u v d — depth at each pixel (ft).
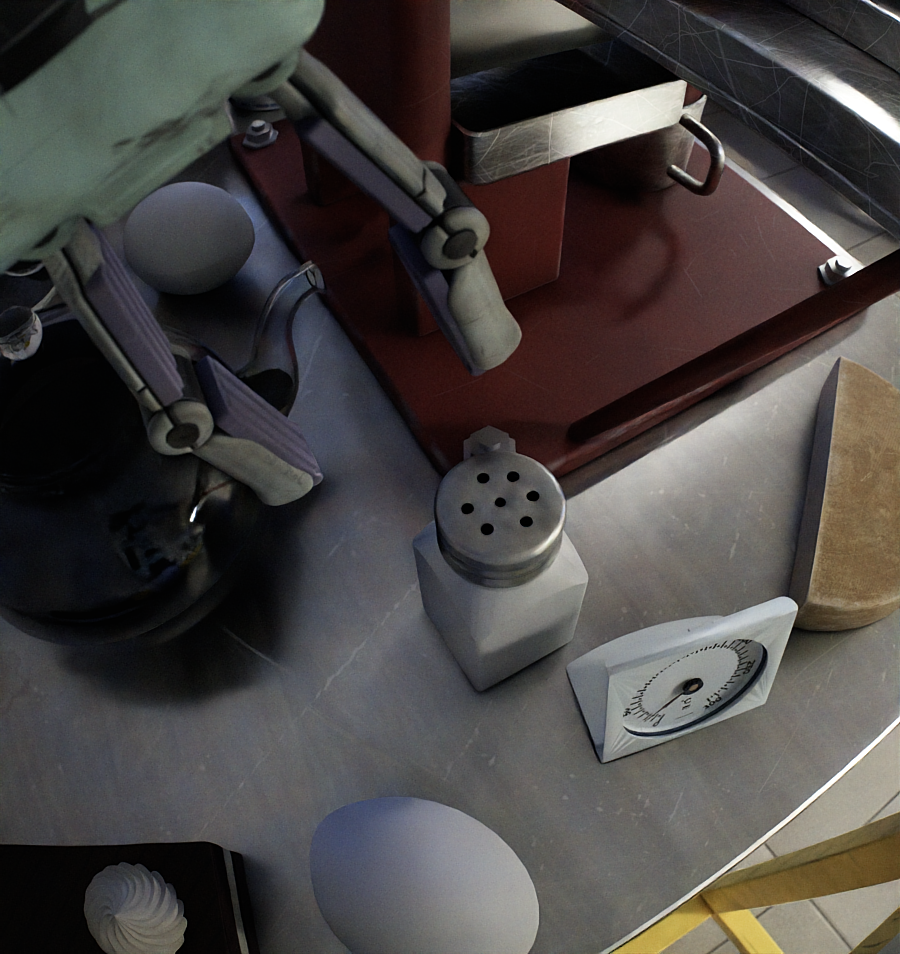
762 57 0.608
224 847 0.807
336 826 0.703
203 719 0.910
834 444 1.112
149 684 0.931
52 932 0.594
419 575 0.938
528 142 1.048
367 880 0.637
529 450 1.148
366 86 1.001
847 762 0.911
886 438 1.126
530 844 0.844
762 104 0.635
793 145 0.627
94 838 0.785
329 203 1.480
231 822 0.829
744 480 1.187
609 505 1.150
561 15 0.984
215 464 0.455
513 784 0.892
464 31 0.922
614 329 1.305
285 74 0.286
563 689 0.974
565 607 0.889
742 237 1.479
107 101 0.223
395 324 1.289
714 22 0.638
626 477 1.182
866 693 0.973
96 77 0.214
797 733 0.939
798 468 1.205
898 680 0.984
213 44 0.231
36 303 1.263
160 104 0.237
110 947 0.563
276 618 1.010
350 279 1.352
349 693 0.953
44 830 0.777
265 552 1.071
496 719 0.945
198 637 0.981
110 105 0.225
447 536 0.754
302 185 1.520
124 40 0.210
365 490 1.145
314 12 0.248
